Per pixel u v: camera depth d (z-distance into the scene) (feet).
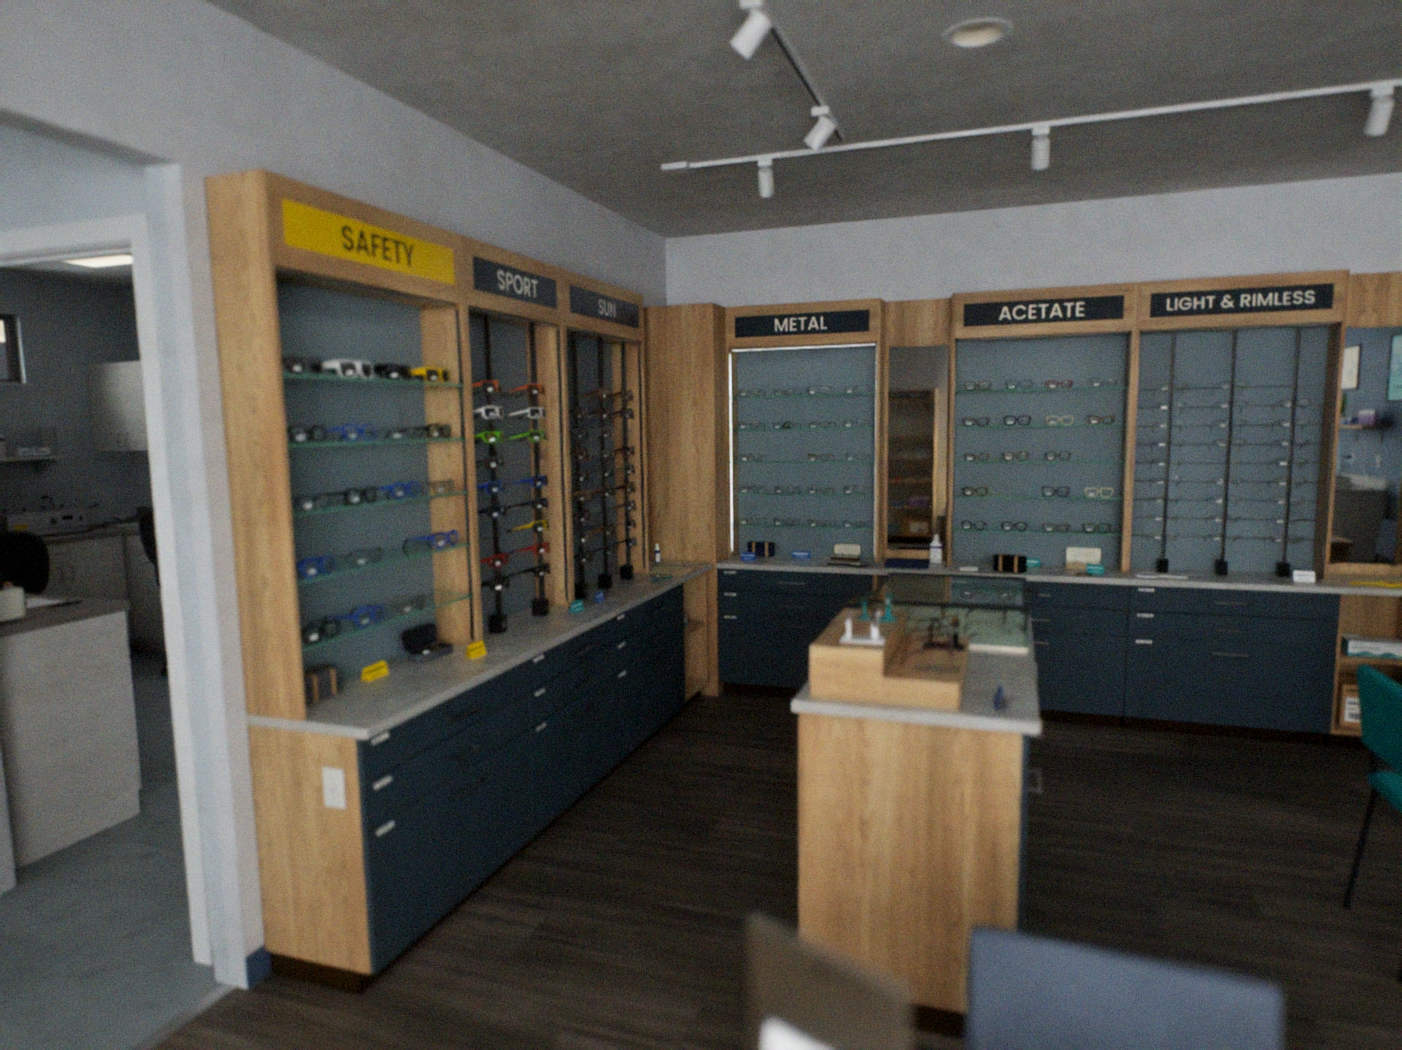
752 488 18.100
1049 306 15.343
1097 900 9.892
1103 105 10.805
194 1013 8.198
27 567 15.837
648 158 12.669
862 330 16.433
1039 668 15.484
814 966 2.744
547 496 13.147
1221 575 14.990
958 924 7.577
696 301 18.105
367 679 9.489
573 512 14.494
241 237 7.800
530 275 11.876
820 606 16.650
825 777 7.815
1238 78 10.006
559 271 12.627
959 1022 7.710
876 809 7.696
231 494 8.186
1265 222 14.720
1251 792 12.658
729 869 10.708
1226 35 8.868
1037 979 4.459
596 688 12.603
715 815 12.188
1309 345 14.654
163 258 7.824
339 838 8.247
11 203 8.672
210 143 7.923
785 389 17.633
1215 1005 4.153
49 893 10.398
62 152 8.375
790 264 17.387
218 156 8.006
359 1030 7.946
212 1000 8.381
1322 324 14.128
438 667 10.011
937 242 16.445
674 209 15.707
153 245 7.844
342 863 8.271
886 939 7.806
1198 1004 4.181
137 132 7.267
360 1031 7.933
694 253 17.999
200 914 8.900
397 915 8.579
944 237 16.395
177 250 7.761
